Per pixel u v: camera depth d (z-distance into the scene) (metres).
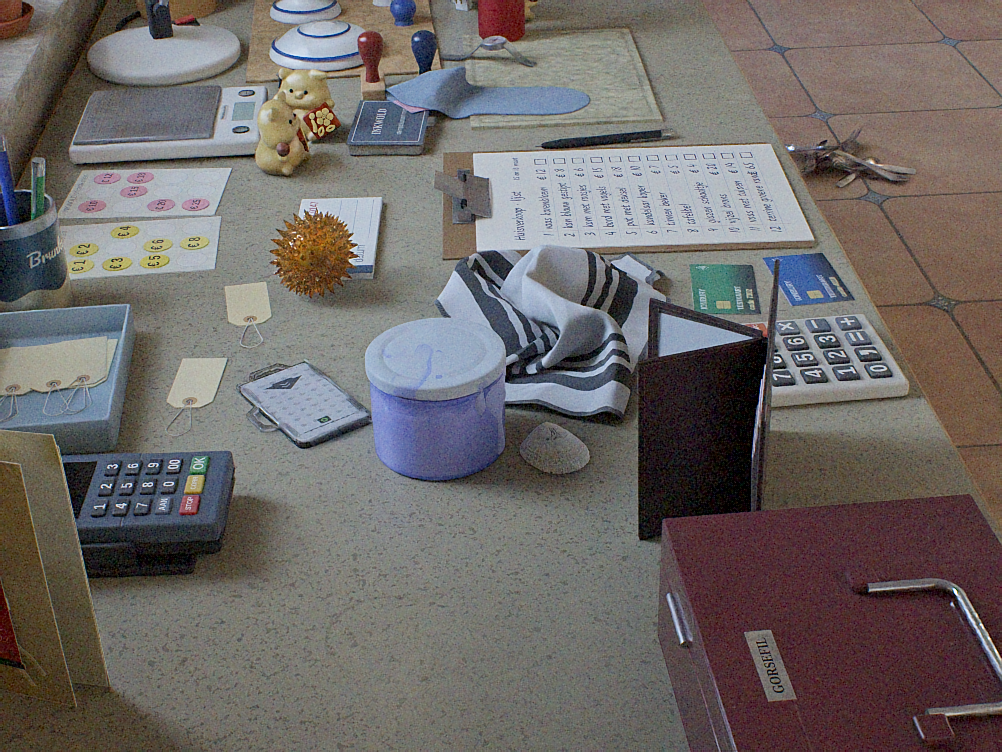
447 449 1.019
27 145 1.585
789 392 1.097
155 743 0.831
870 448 1.056
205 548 0.953
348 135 1.552
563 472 1.037
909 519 0.844
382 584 0.942
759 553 0.821
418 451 1.021
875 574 0.795
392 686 0.865
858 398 1.106
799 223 1.349
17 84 1.491
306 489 1.029
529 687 0.862
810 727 0.711
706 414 0.941
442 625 0.908
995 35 3.941
